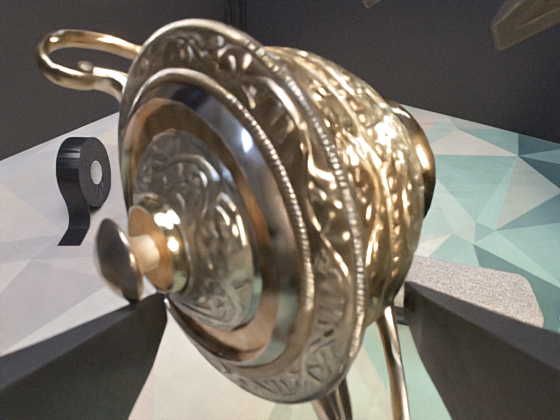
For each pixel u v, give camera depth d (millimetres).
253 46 67
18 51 471
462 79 660
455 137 632
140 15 615
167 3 655
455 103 689
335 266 66
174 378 271
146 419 247
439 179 517
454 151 589
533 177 536
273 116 66
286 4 751
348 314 68
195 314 96
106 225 81
